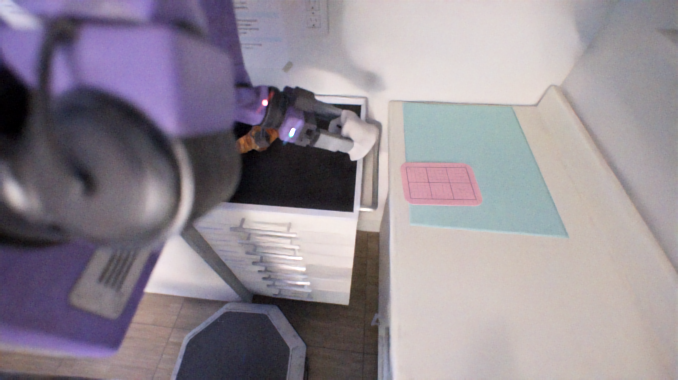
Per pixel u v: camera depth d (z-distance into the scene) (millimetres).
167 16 146
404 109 860
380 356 850
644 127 555
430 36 737
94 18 136
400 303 523
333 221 673
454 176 693
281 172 739
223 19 323
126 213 148
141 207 149
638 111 569
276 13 736
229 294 1212
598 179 611
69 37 134
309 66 845
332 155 769
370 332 1275
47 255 203
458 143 764
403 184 684
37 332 199
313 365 1207
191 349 1037
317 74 863
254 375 981
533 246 579
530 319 498
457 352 472
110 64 139
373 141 525
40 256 198
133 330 1320
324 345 1251
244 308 1128
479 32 715
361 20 726
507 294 525
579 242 580
